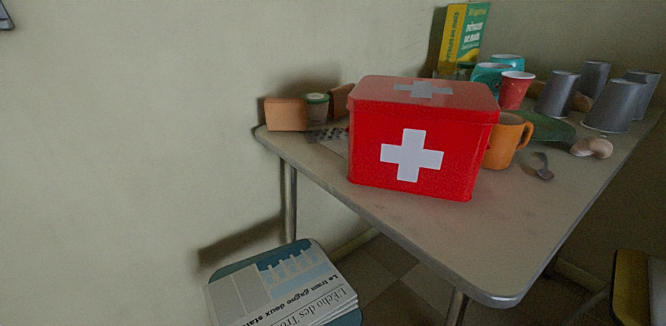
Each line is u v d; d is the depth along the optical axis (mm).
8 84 473
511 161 589
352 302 624
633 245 1024
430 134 435
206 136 706
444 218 441
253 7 659
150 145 634
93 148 572
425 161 459
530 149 634
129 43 544
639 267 723
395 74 1066
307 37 777
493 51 1167
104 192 613
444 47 1053
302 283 658
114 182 618
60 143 538
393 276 1224
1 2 438
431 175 468
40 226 569
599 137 625
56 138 532
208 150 723
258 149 815
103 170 597
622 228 1031
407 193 498
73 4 483
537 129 716
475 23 1037
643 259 744
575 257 1173
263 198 896
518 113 785
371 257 1315
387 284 1190
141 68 570
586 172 550
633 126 733
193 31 602
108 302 712
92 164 581
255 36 688
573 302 1120
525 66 1097
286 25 726
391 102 428
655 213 957
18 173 520
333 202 1127
